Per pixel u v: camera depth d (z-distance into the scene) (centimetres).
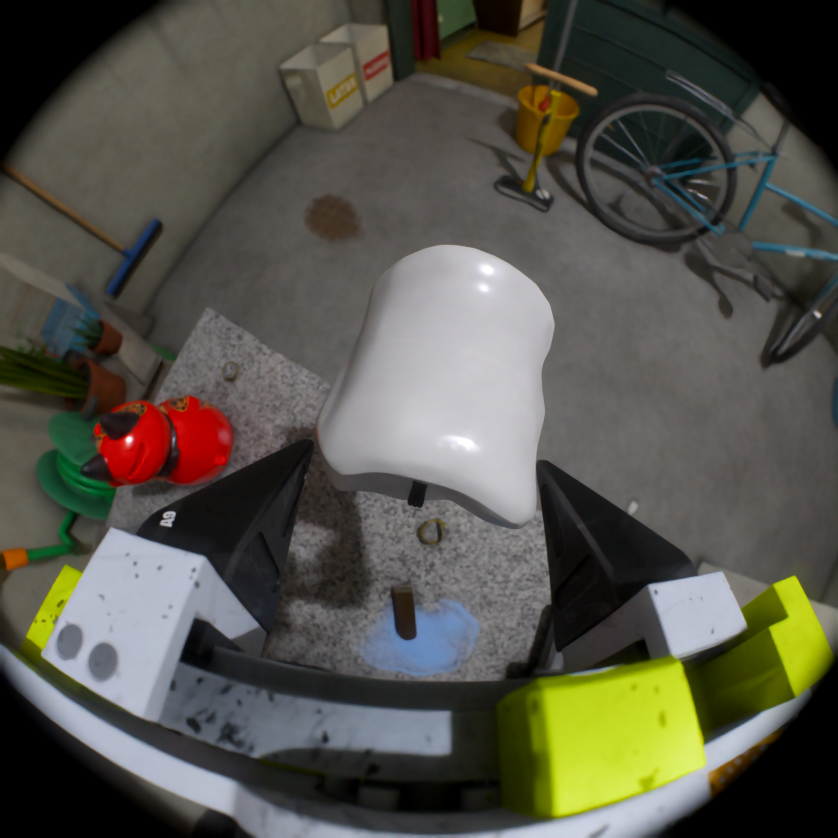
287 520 8.7
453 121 134.3
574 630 6.6
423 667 27.2
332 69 104.1
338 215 129.6
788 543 97.3
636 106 70.2
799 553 95.5
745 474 104.7
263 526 6.8
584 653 6.0
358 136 136.3
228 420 31.0
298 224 130.6
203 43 66.7
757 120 58.7
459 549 28.6
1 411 44.8
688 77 64.0
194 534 5.8
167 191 105.4
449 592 28.2
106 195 80.7
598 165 126.6
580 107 110.3
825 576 90.2
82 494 47.6
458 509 29.1
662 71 69.1
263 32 81.5
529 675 26.5
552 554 8.7
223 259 131.4
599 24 65.1
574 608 6.9
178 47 60.3
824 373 105.0
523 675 26.5
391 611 28.3
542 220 123.8
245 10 66.1
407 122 135.8
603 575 6.1
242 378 31.9
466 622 27.7
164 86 69.4
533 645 26.9
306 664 27.9
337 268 126.2
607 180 125.2
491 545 28.5
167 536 5.5
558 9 67.0
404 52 124.1
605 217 118.4
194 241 134.7
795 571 94.4
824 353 106.2
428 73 142.1
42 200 57.2
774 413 106.3
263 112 118.1
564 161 127.6
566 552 7.9
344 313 123.5
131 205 93.8
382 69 126.2
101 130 61.2
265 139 131.8
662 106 64.4
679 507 106.1
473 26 150.6
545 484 10.1
